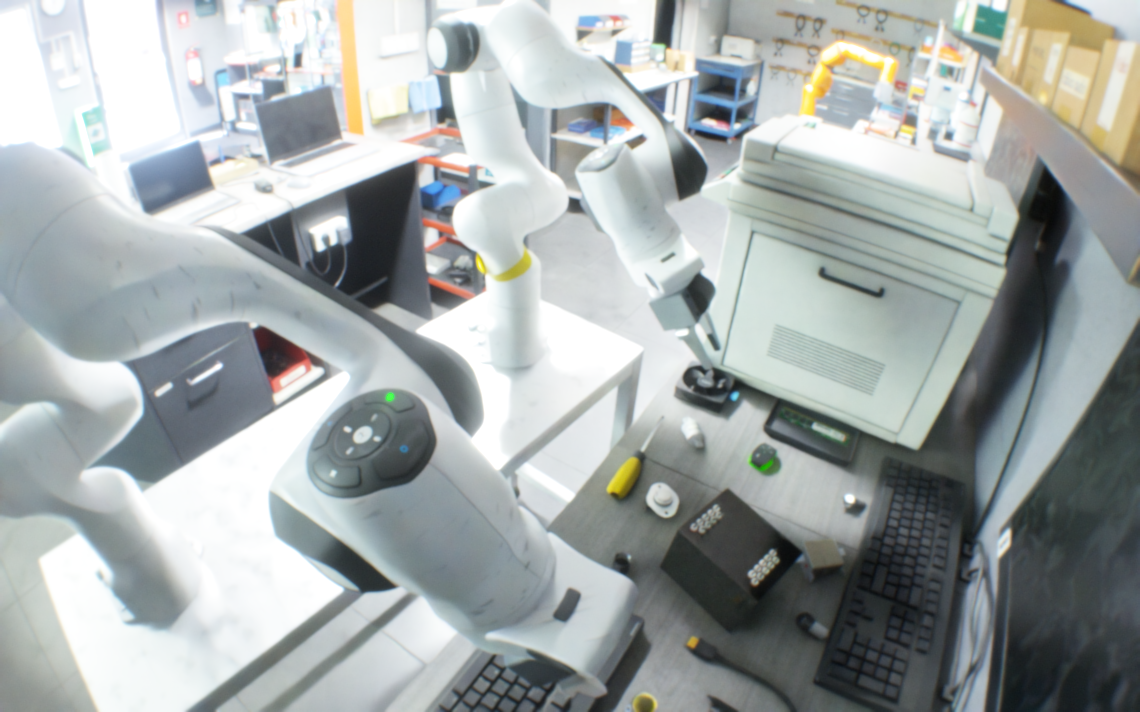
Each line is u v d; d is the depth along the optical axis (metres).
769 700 0.583
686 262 0.680
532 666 0.367
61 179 0.283
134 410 0.617
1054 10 0.612
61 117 4.432
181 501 0.885
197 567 0.771
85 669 0.606
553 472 2.107
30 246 0.262
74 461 0.536
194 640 0.685
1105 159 0.266
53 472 0.508
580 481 2.077
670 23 6.076
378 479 0.252
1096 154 0.274
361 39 2.250
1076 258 0.686
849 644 0.614
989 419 0.908
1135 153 0.244
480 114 0.973
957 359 0.788
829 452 0.913
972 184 0.741
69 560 0.747
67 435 0.526
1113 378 0.340
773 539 0.659
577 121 3.830
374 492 0.251
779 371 0.990
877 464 0.893
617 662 0.605
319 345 0.392
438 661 0.618
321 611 0.763
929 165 0.800
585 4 3.535
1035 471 0.622
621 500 0.832
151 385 1.645
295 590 0.778
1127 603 0.223
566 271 3.327
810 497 0.838
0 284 0.270
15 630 1.300
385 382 0.368
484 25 0.826
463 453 0.281
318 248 2.050
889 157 0.804
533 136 3.768
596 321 2.920
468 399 0.392
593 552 0.757
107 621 0.677
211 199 1.853
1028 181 0.762
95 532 0.586
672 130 0.753
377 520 0.253
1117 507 0.277
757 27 5.720
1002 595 0.400
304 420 1.075
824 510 0.817
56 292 0.269
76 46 4.253
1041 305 0.803
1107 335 0.524
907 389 0.862
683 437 0.942
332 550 0.295
